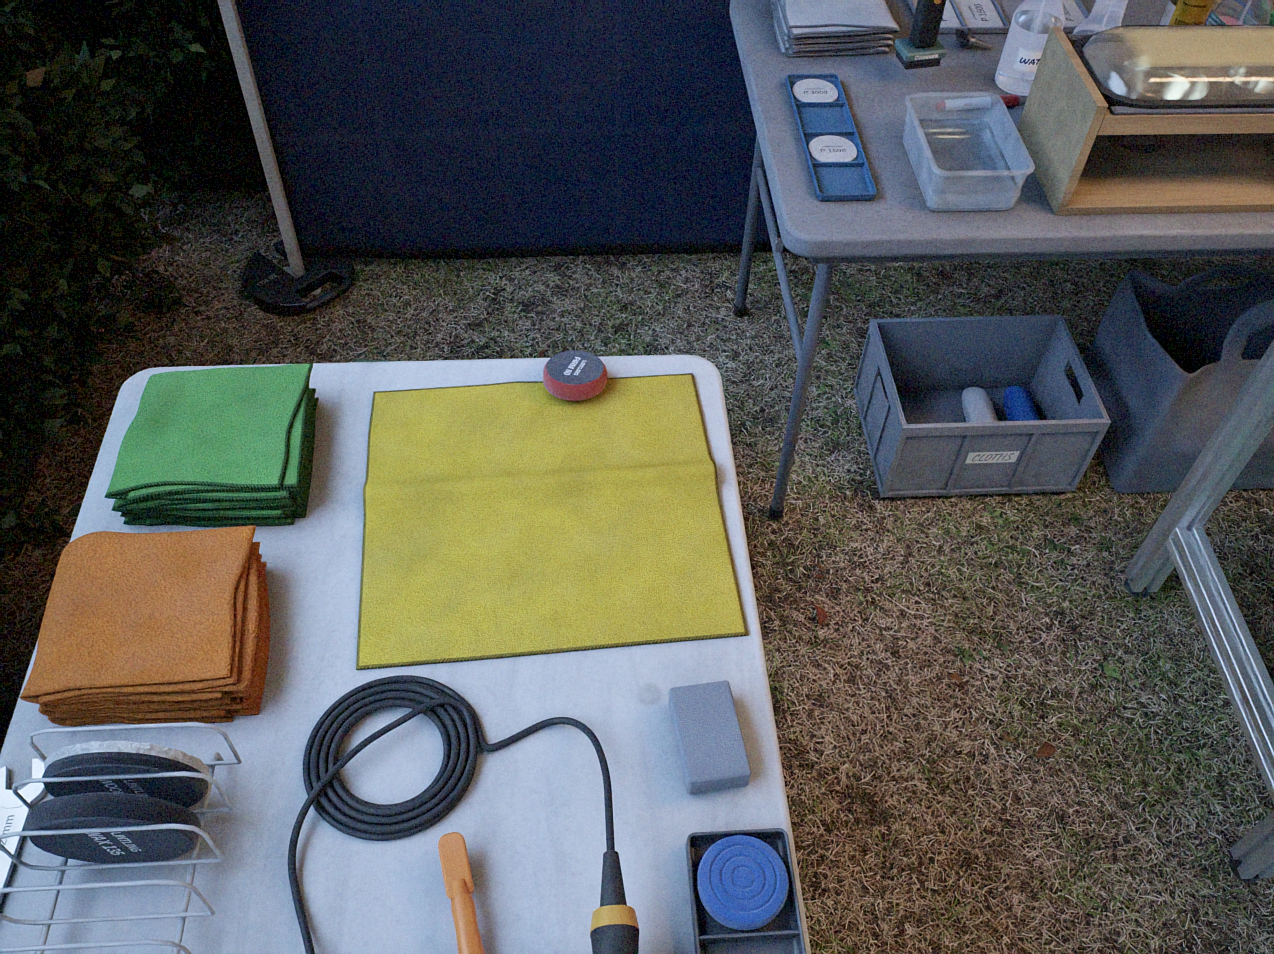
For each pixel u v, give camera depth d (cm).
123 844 92.6
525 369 138.4
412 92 227.3
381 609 114.8
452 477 125.9
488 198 247.9
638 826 101.2
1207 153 170.8
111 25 240.9
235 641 105.2
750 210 232.5
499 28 216.9
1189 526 193.1
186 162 259.2
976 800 181.6
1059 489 222.5
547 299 258.0
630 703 109.1
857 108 178.6
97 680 101.6
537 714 108.1
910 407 236.5
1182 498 190.6
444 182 244.0
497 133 235.7
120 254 231.6
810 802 181.2
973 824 179.6
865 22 186.8
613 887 90.7
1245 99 151.3
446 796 101.3
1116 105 152.3
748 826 101.5
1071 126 155.9
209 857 98.2
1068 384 222.5
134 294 242.8
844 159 168.2
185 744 104.9
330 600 115.7
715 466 126.5
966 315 258.5
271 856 98.4
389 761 104.5
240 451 120.9
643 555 120.3
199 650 103.9
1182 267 272.6
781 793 103.6
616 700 109.3
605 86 228.2
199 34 243.7
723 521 123.5
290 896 96.2
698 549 121.0
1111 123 150.4
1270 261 275.0
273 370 129.1
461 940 91.9
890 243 158.2
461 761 103.2
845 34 185.9
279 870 97.6
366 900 96.2
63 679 101.5
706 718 105.0
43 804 88.3
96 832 89.7
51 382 211.3
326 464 127.5
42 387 214.5
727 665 112.2
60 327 206.3
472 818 101.2
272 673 110.1
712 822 101.6
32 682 101.9
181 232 269.7
